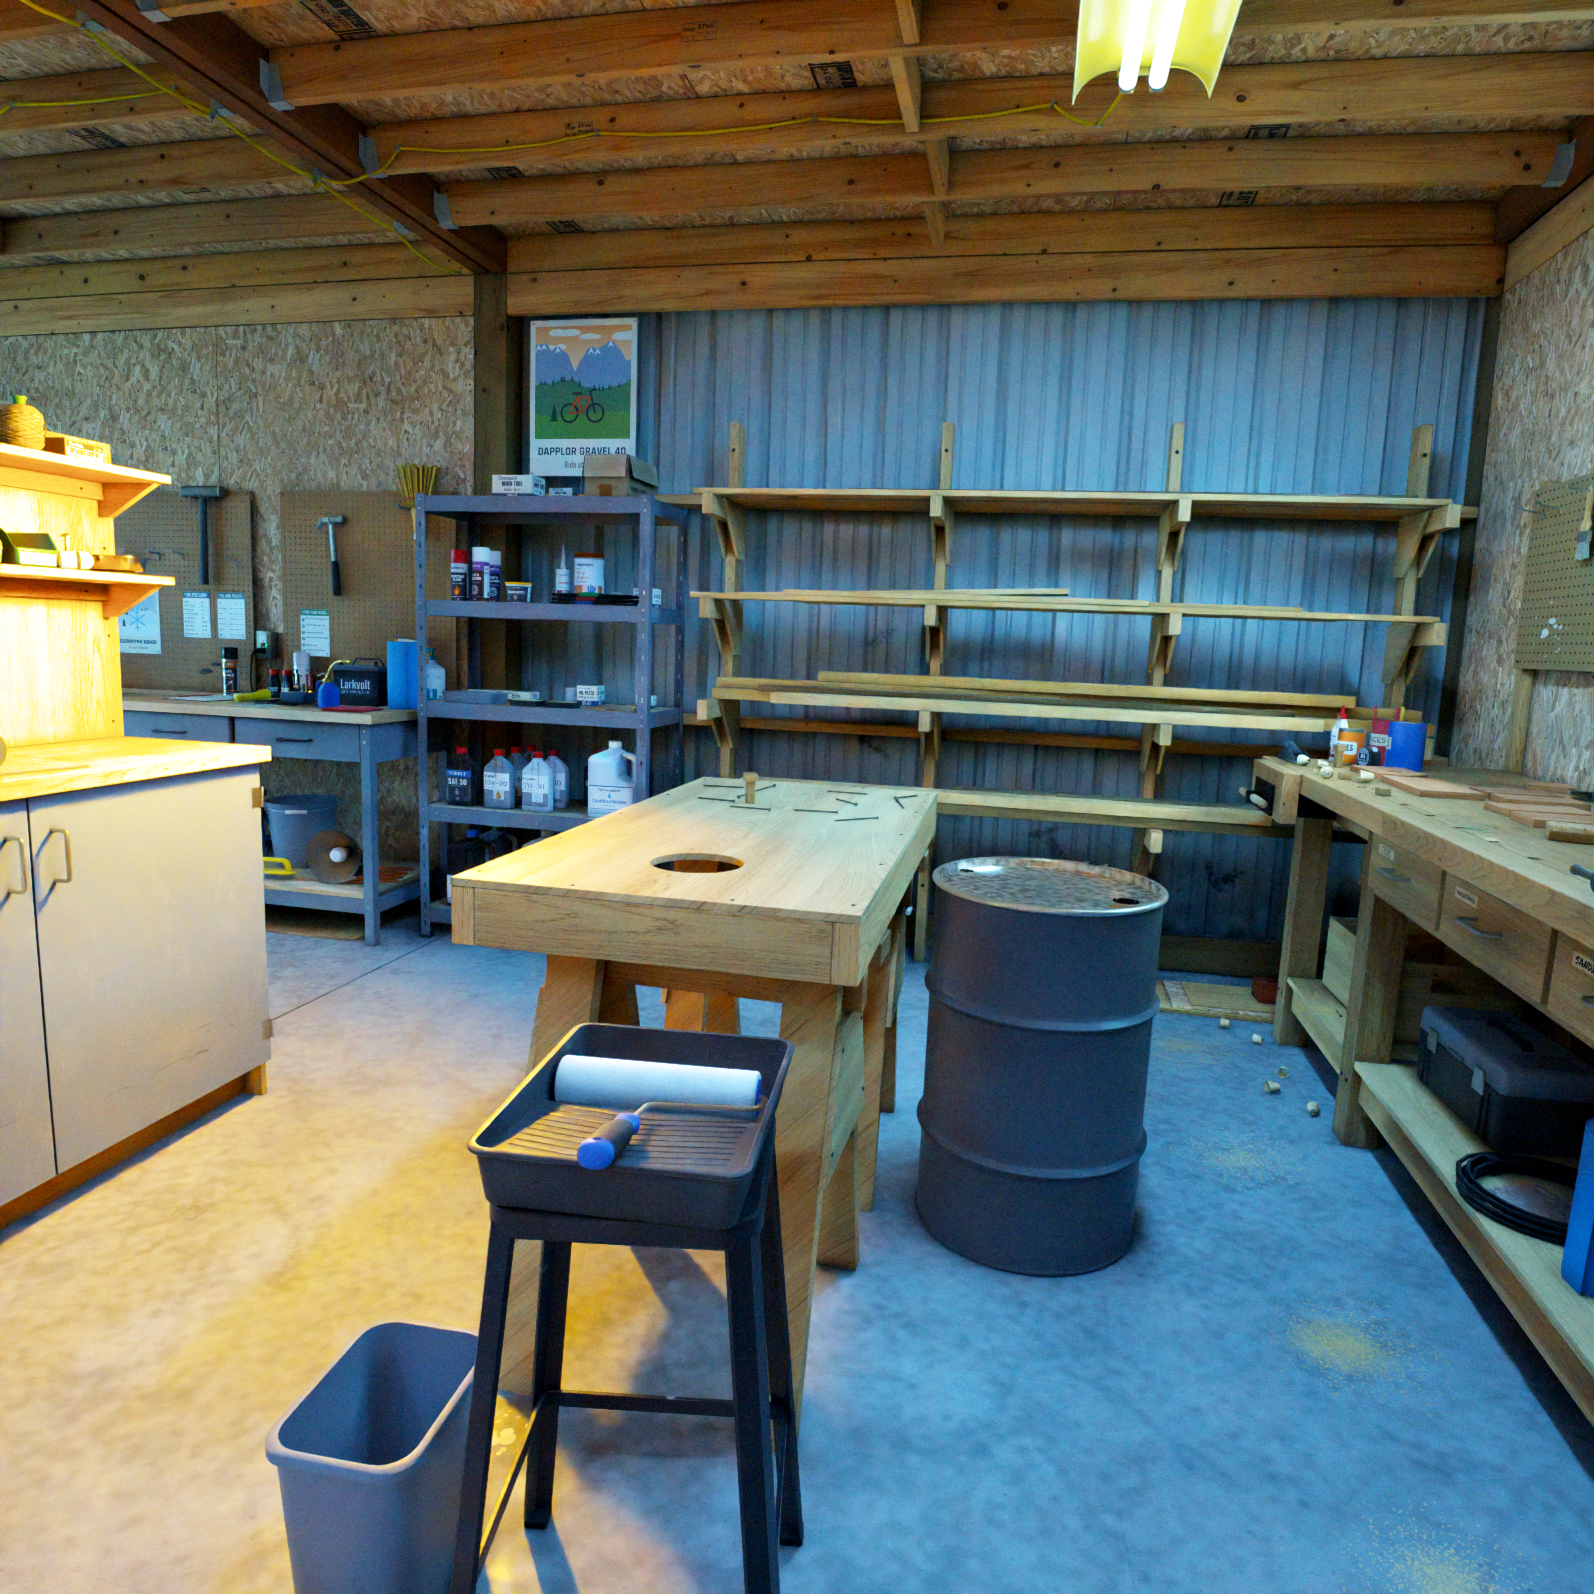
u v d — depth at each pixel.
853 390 3.932
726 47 2.463
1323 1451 1.550
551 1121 1.084
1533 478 3.051
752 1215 0.993
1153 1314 1.873
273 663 4.450
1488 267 3.324
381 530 4.235
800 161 3.258
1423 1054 2.390
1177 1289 1.950
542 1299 1.283
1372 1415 1.629
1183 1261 2.042
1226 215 3.465
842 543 4.017
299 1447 1.203
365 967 3.611
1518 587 3.109
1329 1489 1.477
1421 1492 1.474
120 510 2.449
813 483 4.011
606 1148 0.922
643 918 1.444
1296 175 2.978
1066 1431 1.580
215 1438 1.489
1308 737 3.761
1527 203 3.079
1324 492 3.645
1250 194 3.362
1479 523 3.414
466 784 3.934
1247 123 2.645
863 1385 1.666
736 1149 1.033
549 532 4.278
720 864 2.370
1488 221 3.306
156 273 4.323
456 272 3.974
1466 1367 1.747
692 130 2.915
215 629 4.461
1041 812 3.529
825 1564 1.331
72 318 4.437
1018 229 3.606
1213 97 2.633
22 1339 1.670
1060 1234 1.970
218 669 4.484
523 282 3.999
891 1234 2.104
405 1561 1.151
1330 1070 3.029
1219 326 3.645
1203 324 3.660
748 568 4.107
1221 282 3.496
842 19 2.401
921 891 3.900
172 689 4.547
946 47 2.370
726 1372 1.684
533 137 3.011
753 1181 1.054
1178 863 3.916
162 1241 1.963
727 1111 1.116
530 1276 1.639
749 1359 0.988
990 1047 1.959
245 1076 2.600
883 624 4.026
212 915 2.369
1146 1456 1.533
